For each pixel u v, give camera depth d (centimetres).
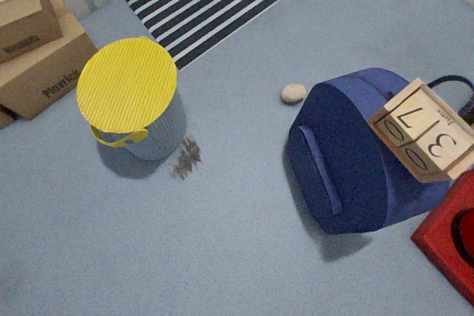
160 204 75.2
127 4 104.4
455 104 87.1
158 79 61.1
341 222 57.9
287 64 93.3
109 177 78.2
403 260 69.6
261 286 67.4
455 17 101.3
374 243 71.2
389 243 71.2
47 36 75.1
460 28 99.2
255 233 72.2
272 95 88.6
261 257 70.0
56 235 72.2
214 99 88.0
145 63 62.9
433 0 104.7
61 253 70.5
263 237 71.8
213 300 66.3
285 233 72.2
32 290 67.3
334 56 94.6
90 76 61.6
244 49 95.8
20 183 77.6
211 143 82.2
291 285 67.5
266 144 82.0
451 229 70.6
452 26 99.6
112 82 60.8
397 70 92.3
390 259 69.7
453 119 33.1
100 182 77.6
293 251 70.5
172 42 96.4
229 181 77.7
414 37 97.8
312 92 57.0
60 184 77.4
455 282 65.9
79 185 77.3
